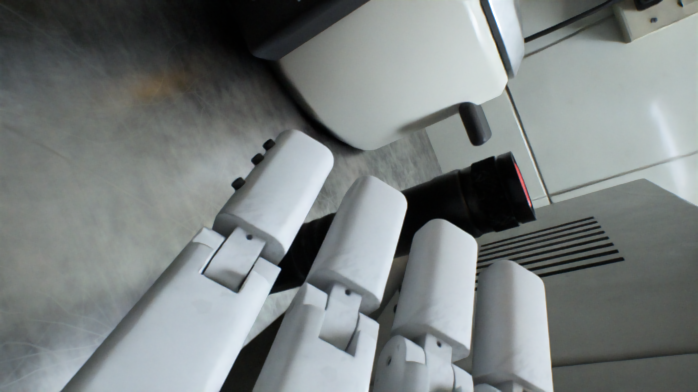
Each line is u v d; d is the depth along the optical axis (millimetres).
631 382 153
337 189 287
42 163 122
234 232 64
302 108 277
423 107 268
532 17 517
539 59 524
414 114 275
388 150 418
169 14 194
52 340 109
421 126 303
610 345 179
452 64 233
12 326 102
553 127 534
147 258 141
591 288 234
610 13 481
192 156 176
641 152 498
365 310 71
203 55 206
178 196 162
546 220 402
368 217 76
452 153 599
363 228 74
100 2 160
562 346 192
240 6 216
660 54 469
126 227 138
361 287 66
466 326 71
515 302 81
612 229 310
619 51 486
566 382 167
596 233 314
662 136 485
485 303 85
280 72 253
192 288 51
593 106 509
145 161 154
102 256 128
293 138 80
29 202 115
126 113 154
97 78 148
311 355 53
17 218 111
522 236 381
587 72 504
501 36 227
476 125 269
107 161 140
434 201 114
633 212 328
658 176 495
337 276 66
